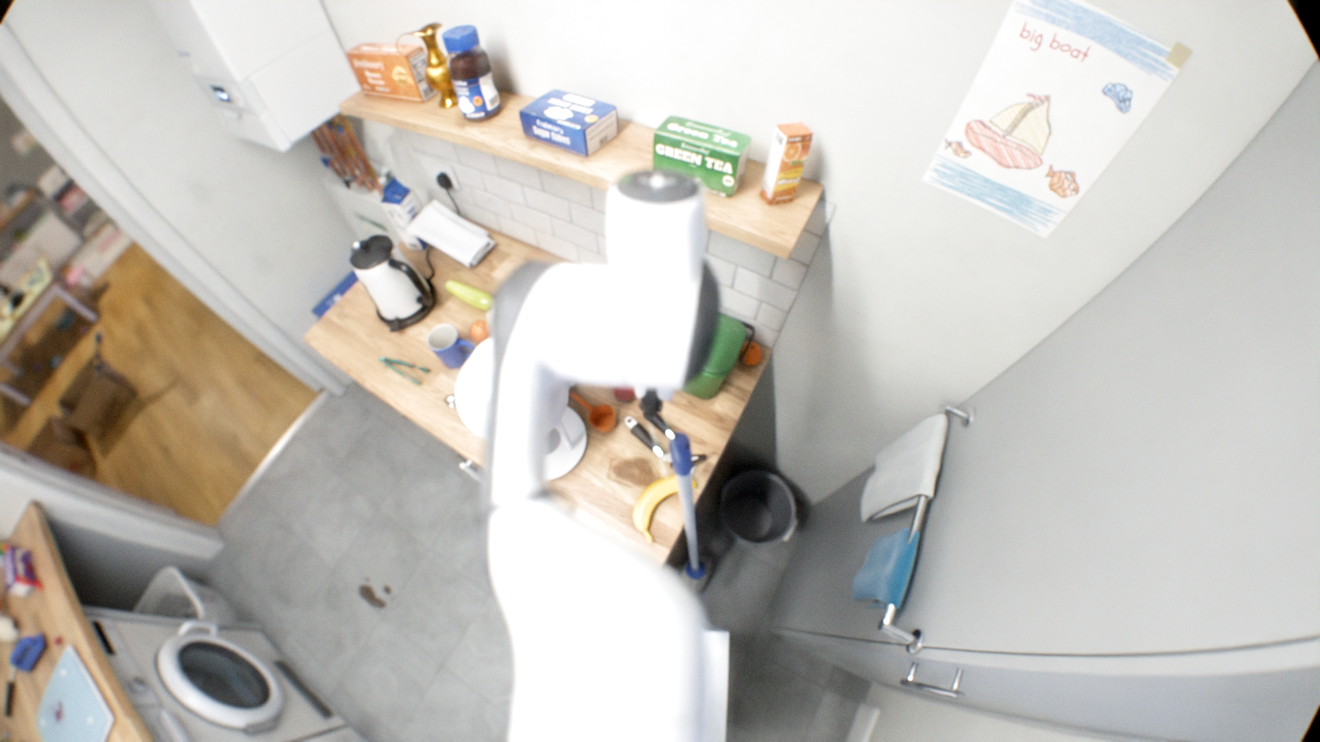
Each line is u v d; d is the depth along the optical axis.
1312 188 0.187
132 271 2.564
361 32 0.857
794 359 1.085
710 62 0.600
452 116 0.781
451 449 1.905
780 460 1.600
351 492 1.793
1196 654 0.206
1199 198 0.352
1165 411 0.343
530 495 0.245
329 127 1.106
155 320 2.301
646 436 0.949
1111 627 0.303
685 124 0.616
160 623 1.020
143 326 2.278
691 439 0.975
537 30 0.681
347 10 0.812
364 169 1.227
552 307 0.302
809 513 1.768
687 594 0.235
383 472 1.844
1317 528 0.144
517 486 0.253
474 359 0.640
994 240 0.582
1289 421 0.193
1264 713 0.187
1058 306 0.594
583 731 0.175
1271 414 0.213
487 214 1.254
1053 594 0.401
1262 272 0.247
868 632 0.788
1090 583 0.356
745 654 1.515
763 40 0.536
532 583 0.218
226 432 1.916
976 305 0.687
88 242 2.831
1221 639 0.190
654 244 0.306
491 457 0.263
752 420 1.461
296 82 0.868
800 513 1.777
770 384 1.232
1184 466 0.295
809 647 1.336
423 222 1.172
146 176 0.915
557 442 0.952
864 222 0.689
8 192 2.027
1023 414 0.629
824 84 0.545
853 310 0.856
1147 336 0.404
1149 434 0.356
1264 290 0.243
